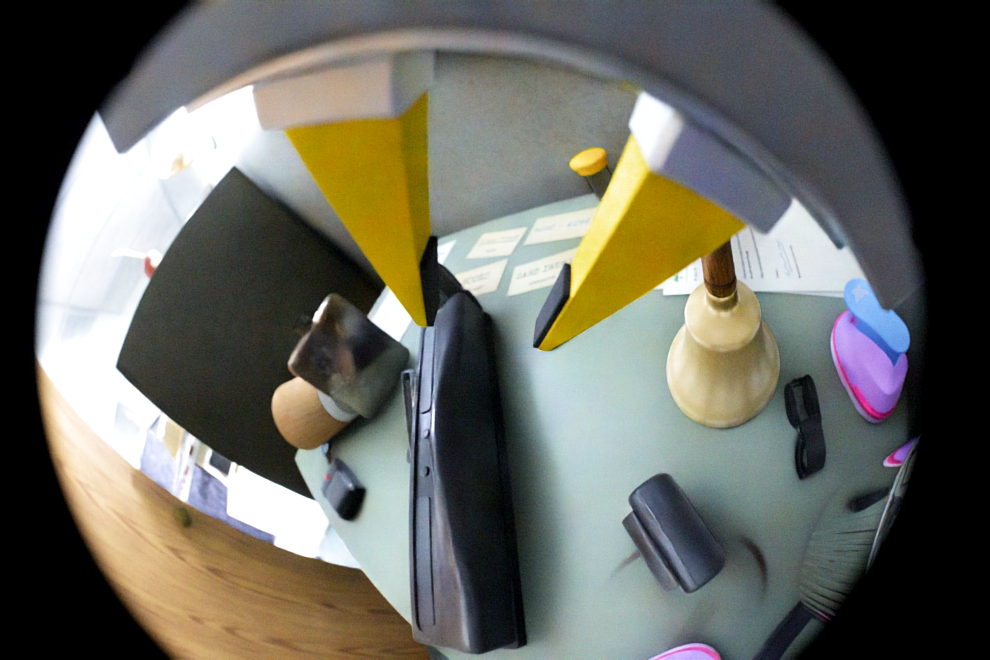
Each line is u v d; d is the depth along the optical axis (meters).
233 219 0.566
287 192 0.642
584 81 0.221
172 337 0.458
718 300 0.103
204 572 0.334
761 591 0.051
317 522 1.422
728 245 0.083
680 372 0.151
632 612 0.095
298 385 0.348
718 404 0.126
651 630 0.079
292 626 0.431
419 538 0.163
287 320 0.712
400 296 0.084
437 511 0.153
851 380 0.061
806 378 0.087
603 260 0.056
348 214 0.056
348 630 0.569
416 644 0.687
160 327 0.427
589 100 0.241
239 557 0.492
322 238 0.812
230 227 0.563
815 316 0.101
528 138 0.325
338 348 0.310
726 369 0.113
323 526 1.390
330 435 0.365
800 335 0.108
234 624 0.272
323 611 0.574
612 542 0.132
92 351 0.674
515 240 0.375
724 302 0.101
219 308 0.566
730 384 0.116
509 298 0.317
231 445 0.576
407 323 0.432
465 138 0.360
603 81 0.211
